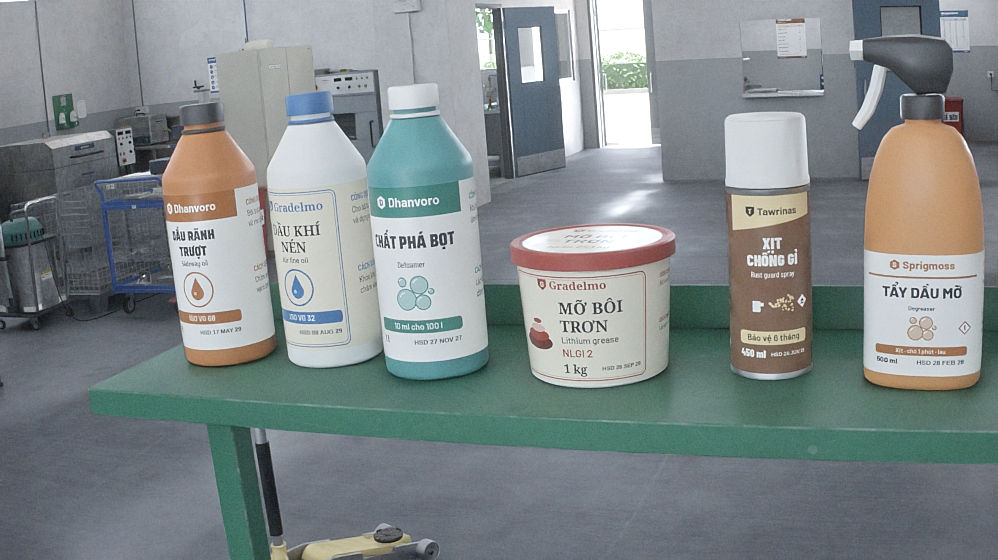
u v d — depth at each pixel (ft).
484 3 40.252
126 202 23.674
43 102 37.360
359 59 38.098
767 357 2.636
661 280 2.709
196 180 3.044
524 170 43.573
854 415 2.352
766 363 2.640
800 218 2.568
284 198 2.979
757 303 2.616
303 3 38.353
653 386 2.689
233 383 2.999
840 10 35.881
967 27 45.105
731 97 38.041
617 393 2.661
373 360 3.124
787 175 2.534
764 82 49.156
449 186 2.786
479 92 36.489
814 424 2.325
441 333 2.851
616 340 2.671
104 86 40.568
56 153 32.033
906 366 2.459
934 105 2.344
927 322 2.412
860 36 34.732
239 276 3.136
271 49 29.404
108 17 40.564
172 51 40.857
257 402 2.829
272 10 38.869
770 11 36.780
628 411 2.526
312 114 2.994
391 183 2.777
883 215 2.419
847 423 2.309
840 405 2.424
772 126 2.508
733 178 2.599
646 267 2.655
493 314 3.409
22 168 32.474
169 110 41.543
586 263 2.603
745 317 2.648
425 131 2.791
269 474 10.107
